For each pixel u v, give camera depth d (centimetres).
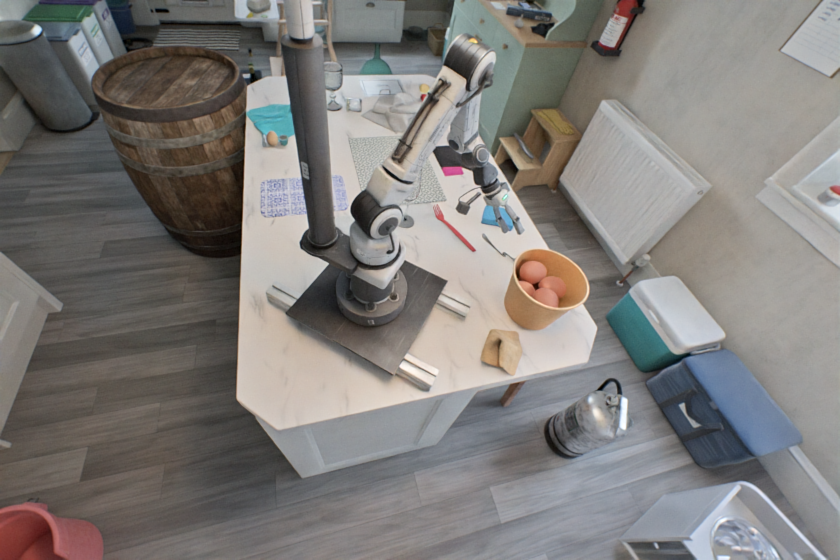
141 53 164.4
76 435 147.7
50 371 161.8
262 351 84.1
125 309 183.4
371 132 143.1
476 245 111.4
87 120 267.9
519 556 137.8
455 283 101.7
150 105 143.9
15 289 154.8
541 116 255.6
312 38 45.9
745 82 157.0
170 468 144.0
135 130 142.7
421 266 104.2
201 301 190.4
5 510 108.3
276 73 283.0
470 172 133.6
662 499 152.6
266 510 138.8
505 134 278.6
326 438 109.8
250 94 151.4
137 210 224.3
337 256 73.3
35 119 266.3
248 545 131.9
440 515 143.3
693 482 160.0
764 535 119.7
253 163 124.6
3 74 245.0
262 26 370.7
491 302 98.9
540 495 151.0
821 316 142.4
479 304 98.1
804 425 151.9
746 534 122.5
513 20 247.3
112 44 314.1
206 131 150.0
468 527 141.8
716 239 176.3
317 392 79.6
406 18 435.2
